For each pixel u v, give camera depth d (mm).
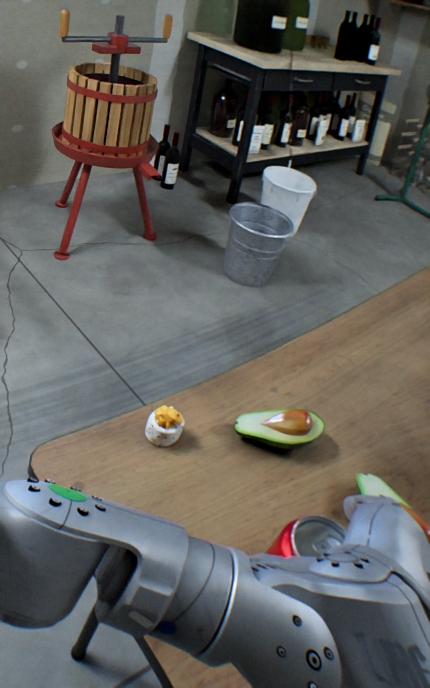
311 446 595
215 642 224
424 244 2597
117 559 253
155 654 391
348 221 2777
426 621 230
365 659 222
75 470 579
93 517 248
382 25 3507
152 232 2493
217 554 249
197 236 2543
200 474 570
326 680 216
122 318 2003
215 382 704
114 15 2646
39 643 971
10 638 979
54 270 2248
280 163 2915
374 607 226
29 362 1785
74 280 2195
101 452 602
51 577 230
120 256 2363
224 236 2556
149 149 2339
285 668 217
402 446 586
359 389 679
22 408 1609
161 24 2779
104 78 2270
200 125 3204
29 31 2509
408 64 3379
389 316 830
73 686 902
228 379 709
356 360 734
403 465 561
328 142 3160
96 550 238
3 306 2031
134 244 2452
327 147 3074
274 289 2190
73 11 2550
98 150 2175
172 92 3007
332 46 3336
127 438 621
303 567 268
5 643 969
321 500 524
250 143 2714
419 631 224
